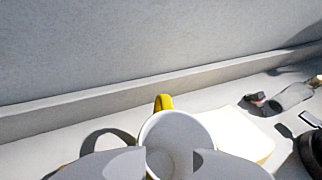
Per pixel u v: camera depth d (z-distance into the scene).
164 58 0.271
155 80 0.287
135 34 0.210
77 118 0.275
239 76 0.427
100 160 0.075
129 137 0.294
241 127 0.314
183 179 0.057
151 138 0.258
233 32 0.293
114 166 0.078
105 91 0.254
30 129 0.248
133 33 0.207
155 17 0.202
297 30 0.391
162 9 0.198
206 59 0.327
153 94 0.317
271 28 0.336
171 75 0.302
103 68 0.233
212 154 0.090
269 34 0.352
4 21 0.147
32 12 0.148
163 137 0.266
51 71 0.203
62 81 0.222
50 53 0.184
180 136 0.252
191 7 0.213
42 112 0.229
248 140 0.291
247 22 0.287
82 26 0.174
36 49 0.174
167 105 0.226
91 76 0.236
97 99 0.256
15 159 0.244
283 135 0.366
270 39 0.372
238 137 0.295
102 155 0.083
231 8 0.244
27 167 0.241
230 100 0.393
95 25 0.179
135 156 0.098
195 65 0.328
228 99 0.393
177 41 0.252
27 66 0.185
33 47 0.171
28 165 0.243
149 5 0.187
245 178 0.057
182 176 0.247
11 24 0.150
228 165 0.069
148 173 0.168
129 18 0.189
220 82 0.407
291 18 0.337
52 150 0.258
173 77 0.301
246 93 0.417
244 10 0.259
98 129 0.291
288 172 0.320
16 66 0.180
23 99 0.219
